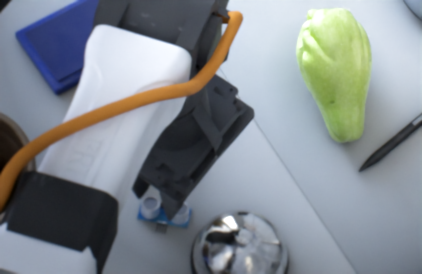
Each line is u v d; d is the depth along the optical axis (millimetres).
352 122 1204
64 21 1064
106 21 706
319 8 1325
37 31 1055
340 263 975
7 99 1027
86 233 601
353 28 1216
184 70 697
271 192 1005
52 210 606
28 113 1021
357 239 1170
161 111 691
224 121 878
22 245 591
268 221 951
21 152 621
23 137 899
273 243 935
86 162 633
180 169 859
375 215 1187
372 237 1173
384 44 1307
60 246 594
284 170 1018
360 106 1213
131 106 654
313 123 1240
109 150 643
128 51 692
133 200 986
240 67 1269
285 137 1226
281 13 1315
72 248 594
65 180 617
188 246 968
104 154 639
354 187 1202
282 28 1304
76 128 637
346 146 1228
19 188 616
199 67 743
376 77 1281
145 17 717
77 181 623
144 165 868
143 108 668
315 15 1224
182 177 857
